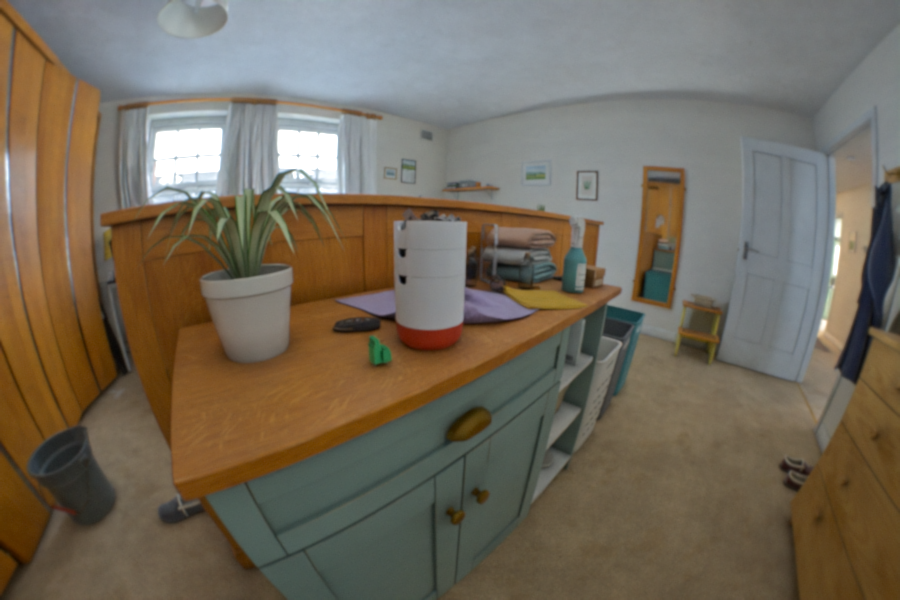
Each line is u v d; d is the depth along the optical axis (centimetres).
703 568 50.9
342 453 28.2
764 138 142.7
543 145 309.4
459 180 408.1
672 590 48.2
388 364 37.2
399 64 206.2
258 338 34.2
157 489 71.6
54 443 39.7
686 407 146.2
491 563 72.8
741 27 65.2
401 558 41.2
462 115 341.1
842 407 63.3
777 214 144.0
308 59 177.4
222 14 73.6
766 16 46.4
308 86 228.4
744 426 116.2
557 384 68.0
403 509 37.3
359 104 293.6
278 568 23.4
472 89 260.1
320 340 43.5
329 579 30.2
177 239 42.3
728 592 37.0
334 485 29.0
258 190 241.0
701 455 105.5
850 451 28.9
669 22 95.5
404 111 326.2
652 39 120.6
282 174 30.7
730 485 81.7
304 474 25.2
